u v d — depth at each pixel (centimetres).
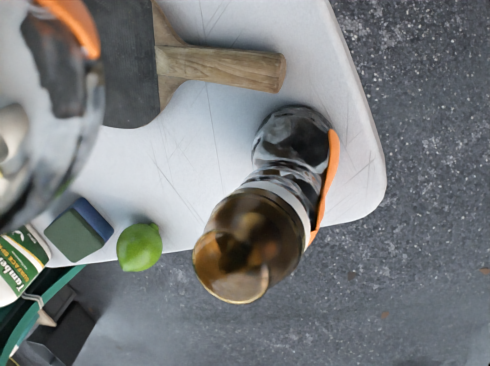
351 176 31.3
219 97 31.6
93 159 41.4
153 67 30.4
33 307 72.8
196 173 37.3
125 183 41.7
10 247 50.4
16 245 51.3
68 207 47.4
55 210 50.0
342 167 31.2
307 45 26.5
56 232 47.2
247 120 31.9
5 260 49.1
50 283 81.1
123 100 33.7
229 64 26.6
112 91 33.7
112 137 38.5
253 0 25.9
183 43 28.3
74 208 44.1
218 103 32.0
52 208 50.0
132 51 30.3
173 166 37.8
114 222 46.5
